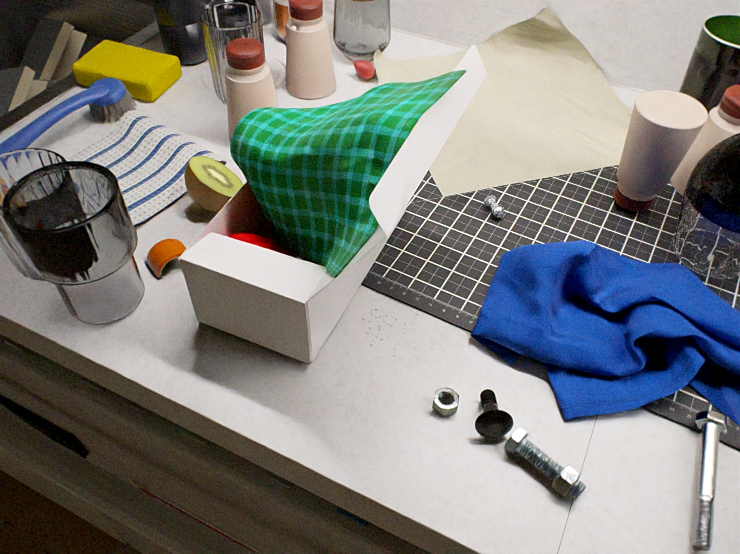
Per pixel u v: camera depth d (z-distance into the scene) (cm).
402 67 81.1
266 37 86.1
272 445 45.1
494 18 80.6
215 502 57.8
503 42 82.0
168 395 47.7
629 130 57.4
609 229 60.7
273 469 47.4
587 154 68.6
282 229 50.0
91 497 54.5
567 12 76.0
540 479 43.7
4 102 88.2
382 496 42.7
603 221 61.5
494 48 82.9
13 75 89.4
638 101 56.0
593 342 49.4
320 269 45.9
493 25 81.3
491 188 64.6
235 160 51.4
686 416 46.9
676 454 45.1
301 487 48.7
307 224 47.7
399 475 43.7
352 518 46.9
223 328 51.1
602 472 44.1
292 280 45.1
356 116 43.6
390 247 58.5
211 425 47.1
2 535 128.9
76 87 76.7
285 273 45.6
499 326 49.8
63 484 55.4
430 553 45.5
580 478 43.8
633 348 47.8
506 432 44.9
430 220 61.1
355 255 39.9
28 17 105.2
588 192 64.4
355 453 44.8
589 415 46.9
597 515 42.0
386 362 50.1
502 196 63.8
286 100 75.6
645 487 43.4
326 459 44.4
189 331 51.8
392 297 54.5
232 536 64.6
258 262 46.3
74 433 65.5
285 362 49.9
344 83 78.4
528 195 63.9
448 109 42.7
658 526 41.6
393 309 53.8
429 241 59.1
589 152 68.9
